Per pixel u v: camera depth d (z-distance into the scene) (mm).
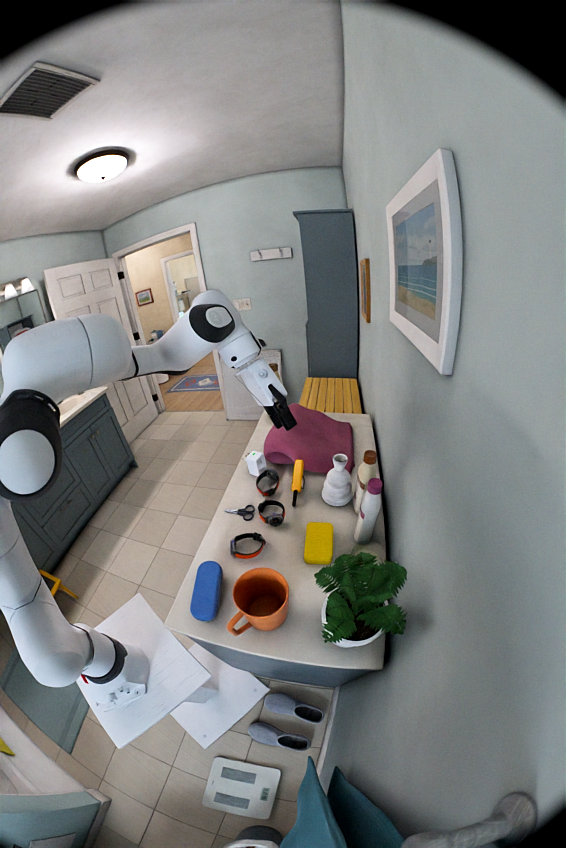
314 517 734
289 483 857
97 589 1434
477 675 135
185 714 833
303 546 664
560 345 94
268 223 1720
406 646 342
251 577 503
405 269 433
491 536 192
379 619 290
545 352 114
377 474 831
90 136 443
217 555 673
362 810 108
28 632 240
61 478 1600
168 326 4319
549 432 119
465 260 206
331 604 332
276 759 639
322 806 121
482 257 168
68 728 656
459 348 276
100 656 372
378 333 930
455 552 266
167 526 1842
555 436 112
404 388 588
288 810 401
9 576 223
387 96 145
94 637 385
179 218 1797
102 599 1376
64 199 942
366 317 1122
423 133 142
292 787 507
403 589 446
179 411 3308
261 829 301
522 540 141
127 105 328
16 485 194
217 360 2675
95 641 379
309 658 435
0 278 1118
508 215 97
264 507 786
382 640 434
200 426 2926
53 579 1256
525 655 89
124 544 1734
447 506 315
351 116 444
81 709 775
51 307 1606
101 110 298
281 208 1608
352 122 473
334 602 335
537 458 134
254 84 342
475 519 231
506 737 54
